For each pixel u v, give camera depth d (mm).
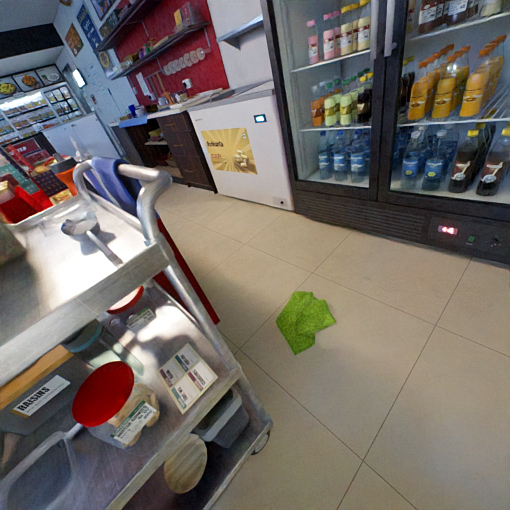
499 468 663
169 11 2404
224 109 1790
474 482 657
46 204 1406
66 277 363
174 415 513
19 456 538
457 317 996
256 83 2106
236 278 1552
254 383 1018
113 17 2722
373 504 676
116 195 578
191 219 2403
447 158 1153
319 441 813
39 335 263
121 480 450
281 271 1488
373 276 1269
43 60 5407
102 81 4573
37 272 404
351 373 945
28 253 484
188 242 2072
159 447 455
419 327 1007
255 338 1181
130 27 2874
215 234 2050
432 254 1273
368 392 882
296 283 1379
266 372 1039
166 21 2510
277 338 1148
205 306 1205
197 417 495
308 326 1125
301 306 1198
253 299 1376
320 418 862
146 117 2709
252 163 1921
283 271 1483
